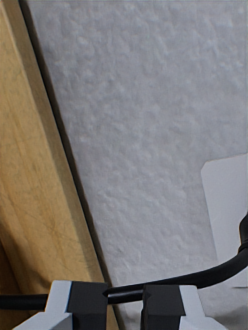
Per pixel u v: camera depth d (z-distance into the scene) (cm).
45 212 26.2
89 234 26.8
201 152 21.7
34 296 15.5
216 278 14.8
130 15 20.5
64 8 22.0
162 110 21.8
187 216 23.8
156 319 9.9
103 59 22.2
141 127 22.8
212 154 21.5
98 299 10.1
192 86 20.5
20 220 27.6
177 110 21.4
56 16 22.4
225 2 18.3
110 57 21.9
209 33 19.1
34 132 23.9
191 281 14.6
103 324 9.8
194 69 20.1
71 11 21.9
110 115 23.4
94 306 9.8
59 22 22.5
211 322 9.7
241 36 18.6
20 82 22.8
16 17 22.1
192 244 24.4
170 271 26.0
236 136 20.5
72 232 25.8
